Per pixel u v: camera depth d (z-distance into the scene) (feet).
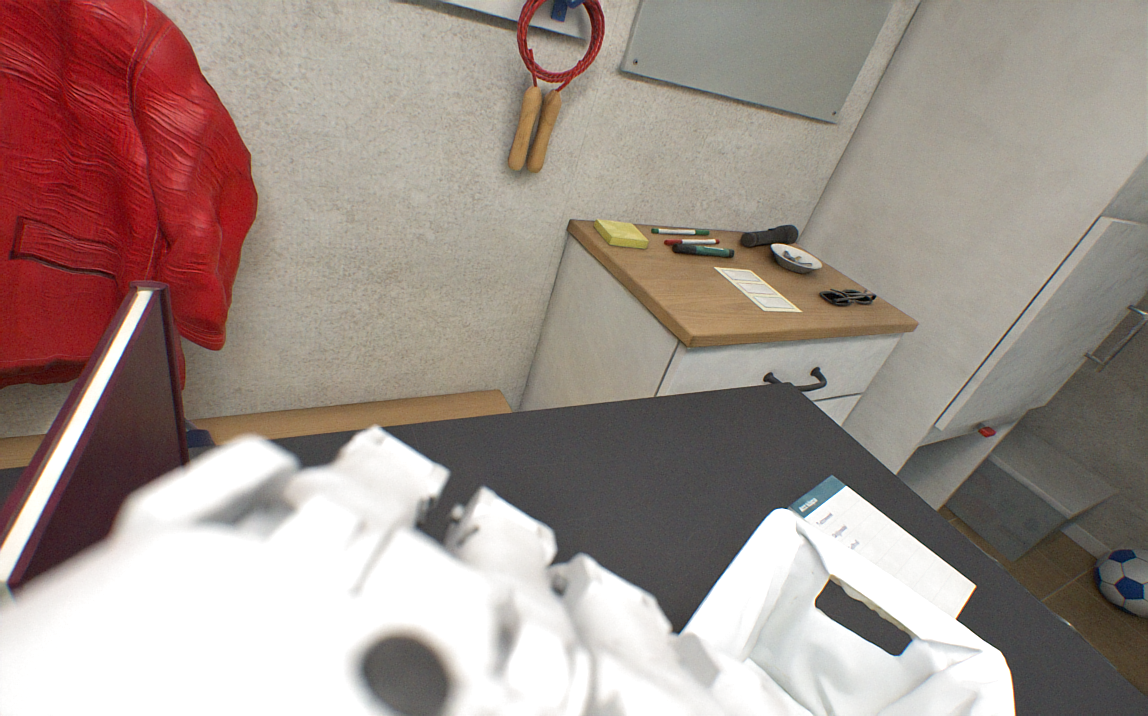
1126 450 6.753
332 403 3.540
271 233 2.784
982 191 3.545
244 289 2.884
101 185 2.155
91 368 0.718
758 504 2.037
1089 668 1.817
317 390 3.434
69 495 0.592
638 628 0.242
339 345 3.321
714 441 2.277
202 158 2.174
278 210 2.737
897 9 3.740
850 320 3.364
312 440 1.732
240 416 3.261
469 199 3.153
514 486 1.798
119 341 0.784
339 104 2.589
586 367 3.497
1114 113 3.011
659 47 3.085
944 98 3.694
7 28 1.827
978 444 5.072
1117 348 4.170
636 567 1.667
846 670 1.271
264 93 2.436
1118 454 6.815
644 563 1.686
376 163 2.815
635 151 3.463
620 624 0.243
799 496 2.136
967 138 3.597
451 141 2.919
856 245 4.258
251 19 2.272
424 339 3.572
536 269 3.648
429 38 2.598
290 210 2.761
